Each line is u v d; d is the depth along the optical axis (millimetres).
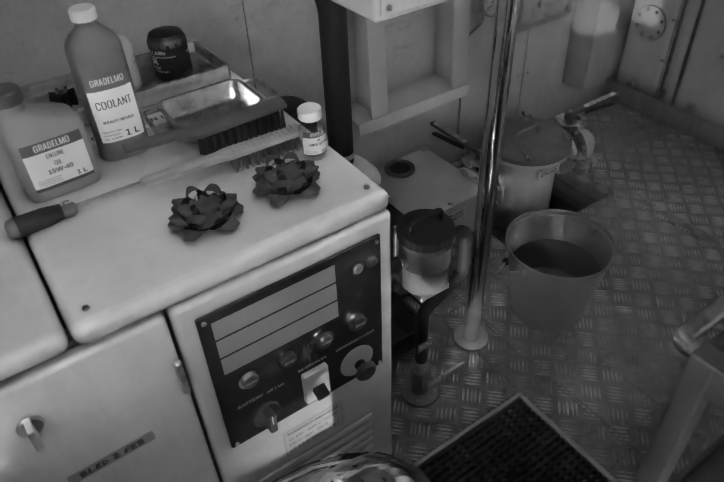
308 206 1006
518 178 2231
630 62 2804
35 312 848
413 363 1633
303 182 983
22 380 820
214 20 1687
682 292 1969
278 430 1197
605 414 1648
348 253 1040
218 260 917
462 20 2031
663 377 1730
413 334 1758
